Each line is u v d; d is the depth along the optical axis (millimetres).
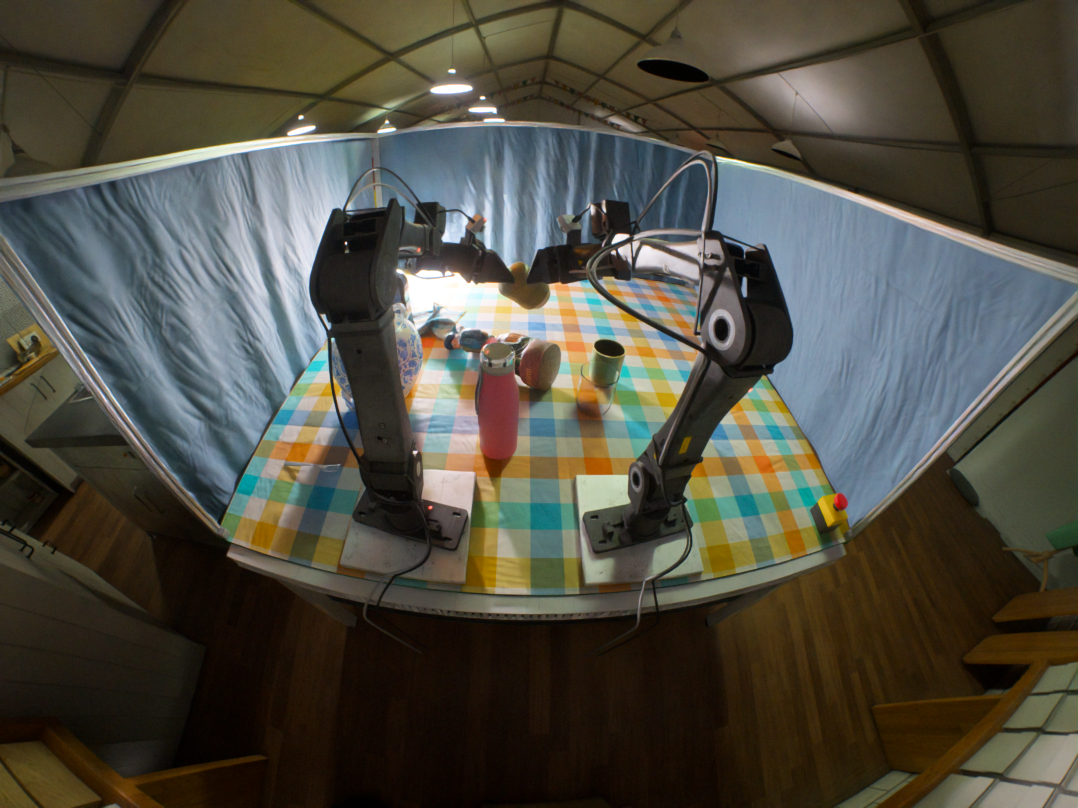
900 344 370
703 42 1738
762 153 3861
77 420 475
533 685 879
